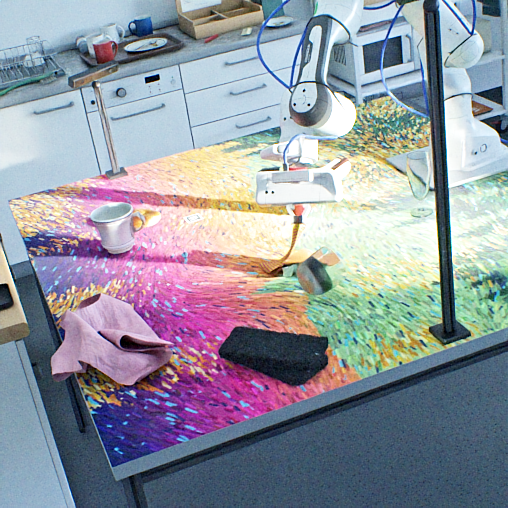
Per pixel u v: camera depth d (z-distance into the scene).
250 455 2.938
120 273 2.264
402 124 2.869
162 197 2.645
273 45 4.229
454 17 2.291
